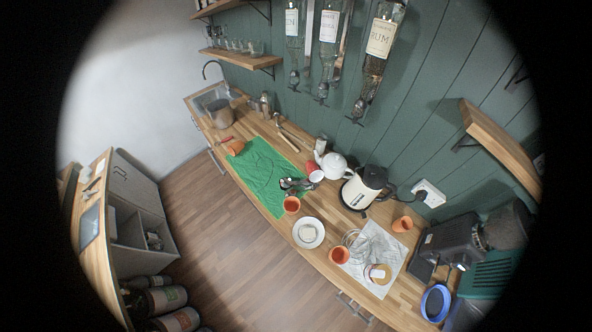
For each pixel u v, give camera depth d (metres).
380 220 0.609
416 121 0.421
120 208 0.723
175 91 1.234
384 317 0.341
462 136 0.313
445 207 0.471
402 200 0.663
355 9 0.328
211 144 0.862
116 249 0.450
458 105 0.284
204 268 1.062
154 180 1.532
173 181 1.621
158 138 1.338
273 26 0.590
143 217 0.961
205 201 1.507
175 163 1.709
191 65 1.200
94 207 0.473
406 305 0.357
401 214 0.623
